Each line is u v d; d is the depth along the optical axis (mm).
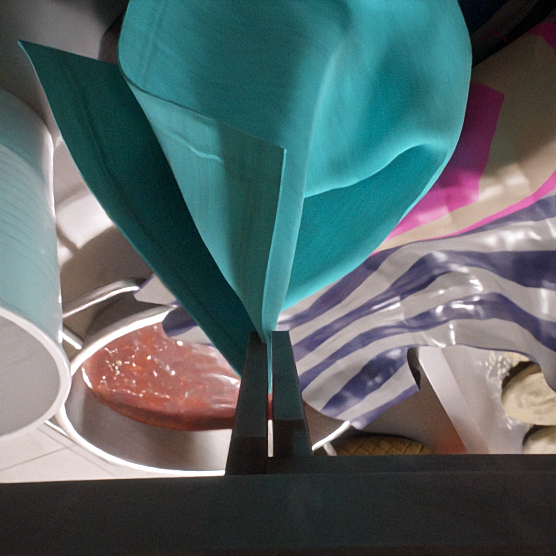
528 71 229
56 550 66
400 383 399
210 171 154
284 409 103
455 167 232
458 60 212
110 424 446
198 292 187
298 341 325
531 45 234
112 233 344
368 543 66
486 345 345
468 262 304
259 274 148
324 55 204
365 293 301
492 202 237
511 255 282
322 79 203
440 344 362
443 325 348
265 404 106
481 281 316
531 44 234
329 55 206
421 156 230
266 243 145
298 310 281
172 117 157
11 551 66
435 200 238
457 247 289
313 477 82
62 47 266
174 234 198
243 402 107
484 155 229
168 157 171
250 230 148
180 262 191
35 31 260
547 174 227
